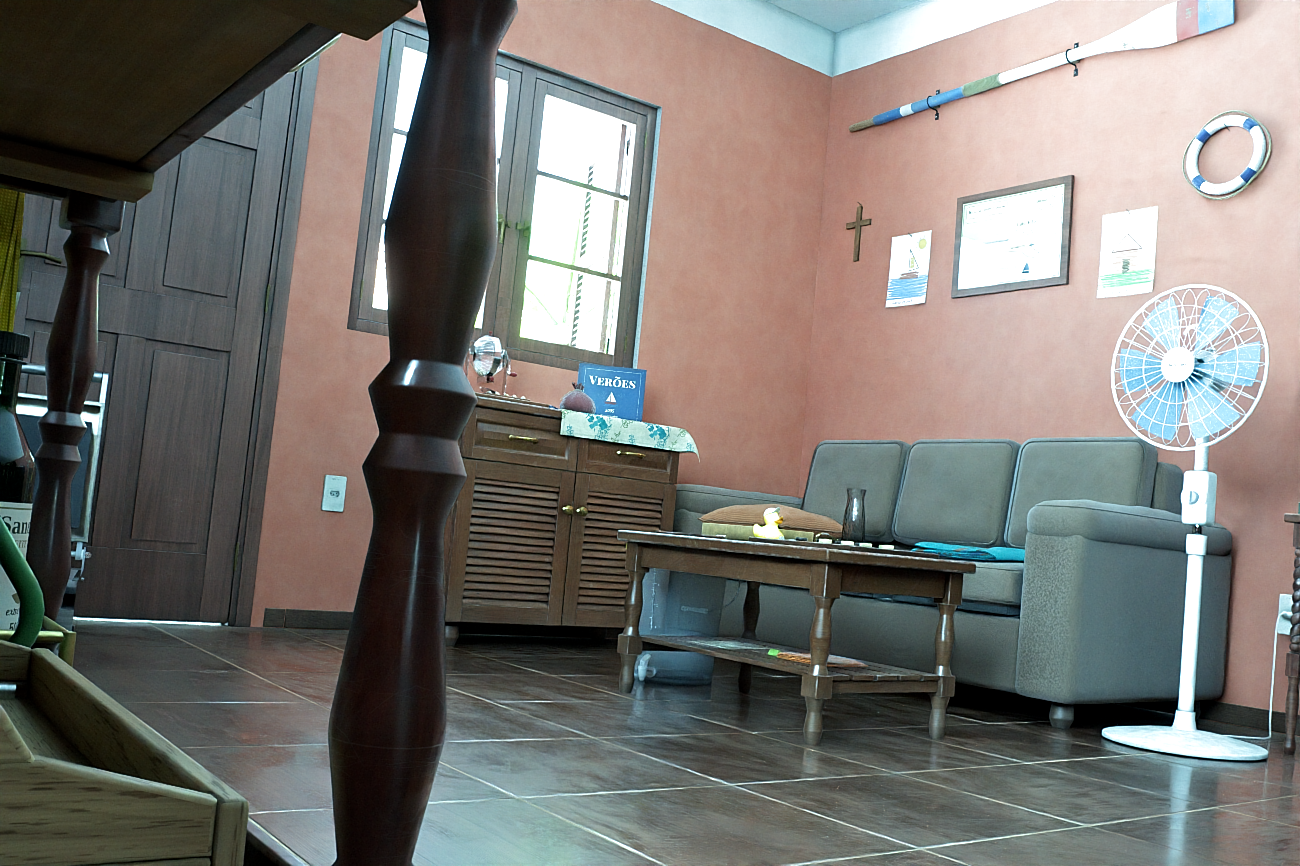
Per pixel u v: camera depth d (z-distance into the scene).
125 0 0.519
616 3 4.656
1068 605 3.113
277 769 1.827
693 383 4.869
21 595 0.708
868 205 5.085
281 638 3.559
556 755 2.168
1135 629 3.264
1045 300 4.305
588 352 4.601
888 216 4.983
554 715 2.622
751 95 5.072
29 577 0.709
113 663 2.723
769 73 5.136
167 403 3.641
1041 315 4.311
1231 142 3.796
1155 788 2.366
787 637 3.973
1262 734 3.389
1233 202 3.768
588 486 4.070
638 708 2.848
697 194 4.891
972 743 2.766
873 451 4.560
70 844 0.349
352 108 4.002
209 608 3.706
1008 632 3.280
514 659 3.617
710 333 4.925
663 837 1.647
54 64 0.607
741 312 5.027
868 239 5.061
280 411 3.849
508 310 4.392
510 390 4.360
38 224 3.419
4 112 0.696
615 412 4.410
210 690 2.494
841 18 5.228
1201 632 3.478
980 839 1.802
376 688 0.366
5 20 0.552
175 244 3.658
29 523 0.817
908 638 3.561
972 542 4.094
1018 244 4.414
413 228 0.377
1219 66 3.858
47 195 0.883
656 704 2.943
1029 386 4.316
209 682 2.598
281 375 3.852
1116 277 4.079
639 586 3.116
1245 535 3.609
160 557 3.620
